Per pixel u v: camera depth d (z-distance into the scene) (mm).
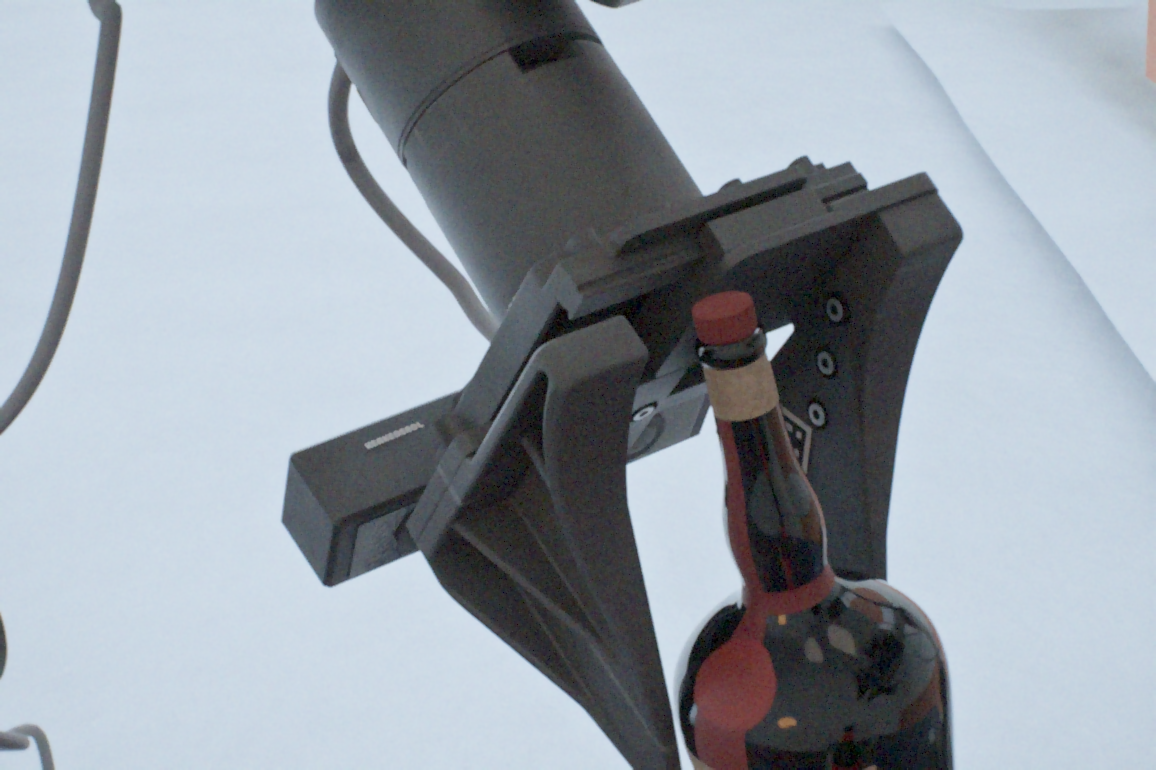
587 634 434
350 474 487
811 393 459
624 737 445
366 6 454
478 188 438
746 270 409
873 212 420
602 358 379
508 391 434
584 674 449
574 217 427
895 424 453
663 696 429
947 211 427
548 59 458
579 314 399
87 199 524
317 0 469
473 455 419
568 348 378
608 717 447
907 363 448
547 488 429
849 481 455
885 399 448
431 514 443
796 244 412
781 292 436
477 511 439
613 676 438
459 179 441
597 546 410
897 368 446
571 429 388
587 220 427
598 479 403
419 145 450
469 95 440
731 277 408
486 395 442
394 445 496
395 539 498
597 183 429
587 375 376
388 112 456
